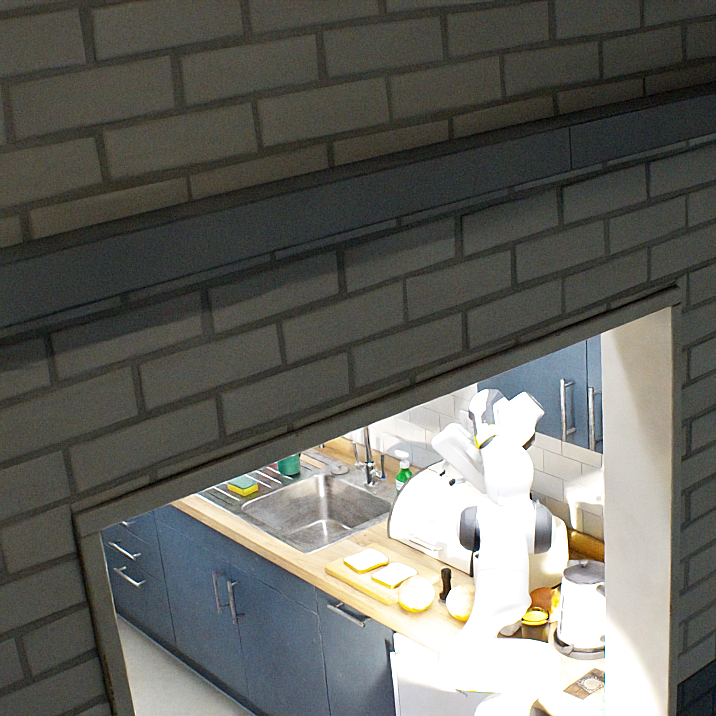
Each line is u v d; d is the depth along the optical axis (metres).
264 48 1.601
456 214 1.879
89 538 1.577
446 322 1.910
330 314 1.764
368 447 4.253
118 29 1.468
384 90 1.739
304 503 4.406
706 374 2.379
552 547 3.482
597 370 3.042
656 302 2.206
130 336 1.570
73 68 1.446
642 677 2.566
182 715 4.646
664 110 2.013
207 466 1.677
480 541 2.721
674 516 2.384
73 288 1.421
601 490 3.597
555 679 2.526
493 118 1.880
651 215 2.167
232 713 4.634
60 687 1.611
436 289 1.882
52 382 1.517
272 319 1.706
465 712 3.335
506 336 2.003
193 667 4.914
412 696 3.520
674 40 2.113
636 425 2.388
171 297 1.598
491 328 1.972
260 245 1.571
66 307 1.420
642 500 2.430
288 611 4.024
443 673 2.562
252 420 1.718
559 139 1.870
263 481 4.422
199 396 1.657
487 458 2.882
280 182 1.636
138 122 1.515
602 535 3.645
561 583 3.540
